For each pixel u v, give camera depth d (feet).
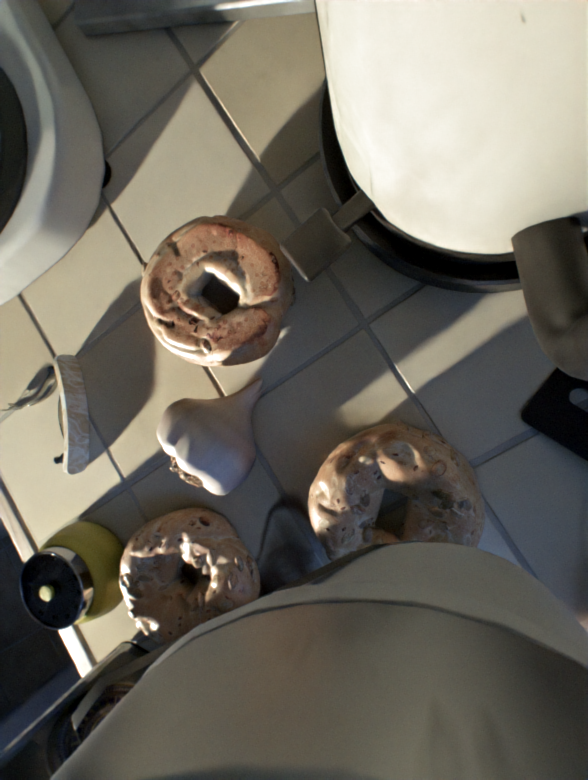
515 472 0.712
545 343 0.469
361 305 0.772
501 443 0.716
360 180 0.603
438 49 0.301
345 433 0.791
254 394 0.802
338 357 0.788
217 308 0.854
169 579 0.840
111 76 0.897
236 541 0.824
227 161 0.832
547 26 0.258
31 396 1.007
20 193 0.806
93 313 0.941
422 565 0.239
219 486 0.717
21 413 1.016
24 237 0.821
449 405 0.736
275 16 0.791
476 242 0.568
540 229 0.499
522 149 0.369
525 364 0.699
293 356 0.813
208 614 0.780
